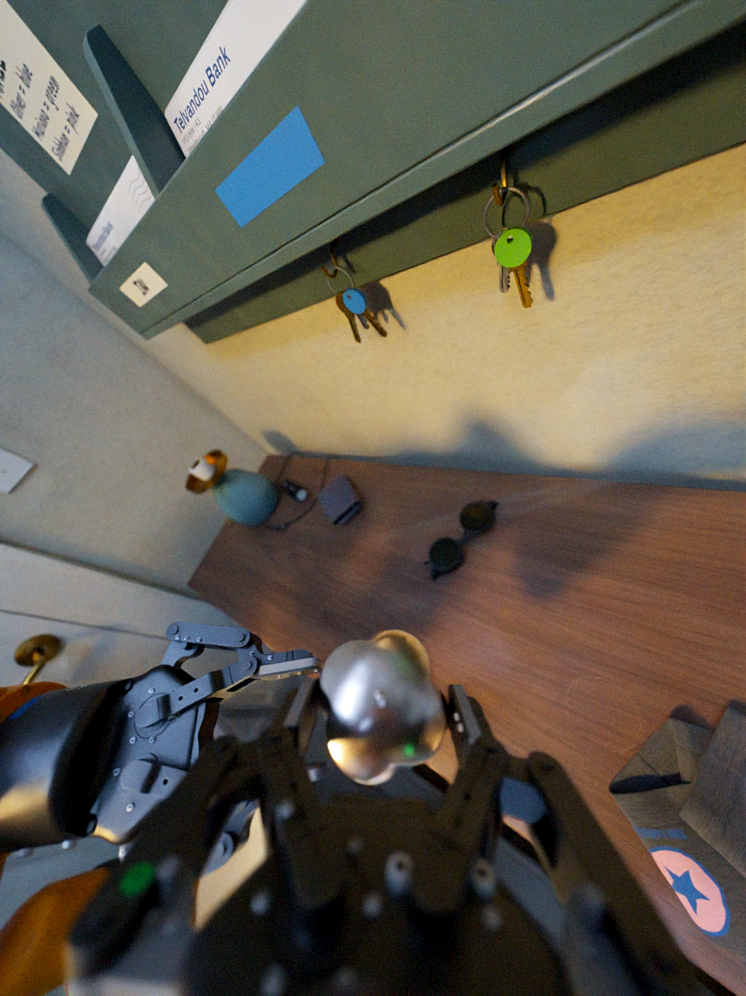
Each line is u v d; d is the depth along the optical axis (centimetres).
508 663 36.8
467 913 7.4
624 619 33.6
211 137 20.3
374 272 31.0
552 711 32.8
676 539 34.8
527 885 69.4
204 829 9.9
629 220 21.5
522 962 6.6
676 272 22.8
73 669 68.5
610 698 31.2
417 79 14.7
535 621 37.6
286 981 6.3
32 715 17.3
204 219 25.8
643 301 25.2
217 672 19.8
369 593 50.7
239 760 11.8
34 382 58.5
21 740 16.2
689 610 31.5
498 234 22.4
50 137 32.1
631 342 28.2
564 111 13.8
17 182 41.1
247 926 7.1
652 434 35.9
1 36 25.8
